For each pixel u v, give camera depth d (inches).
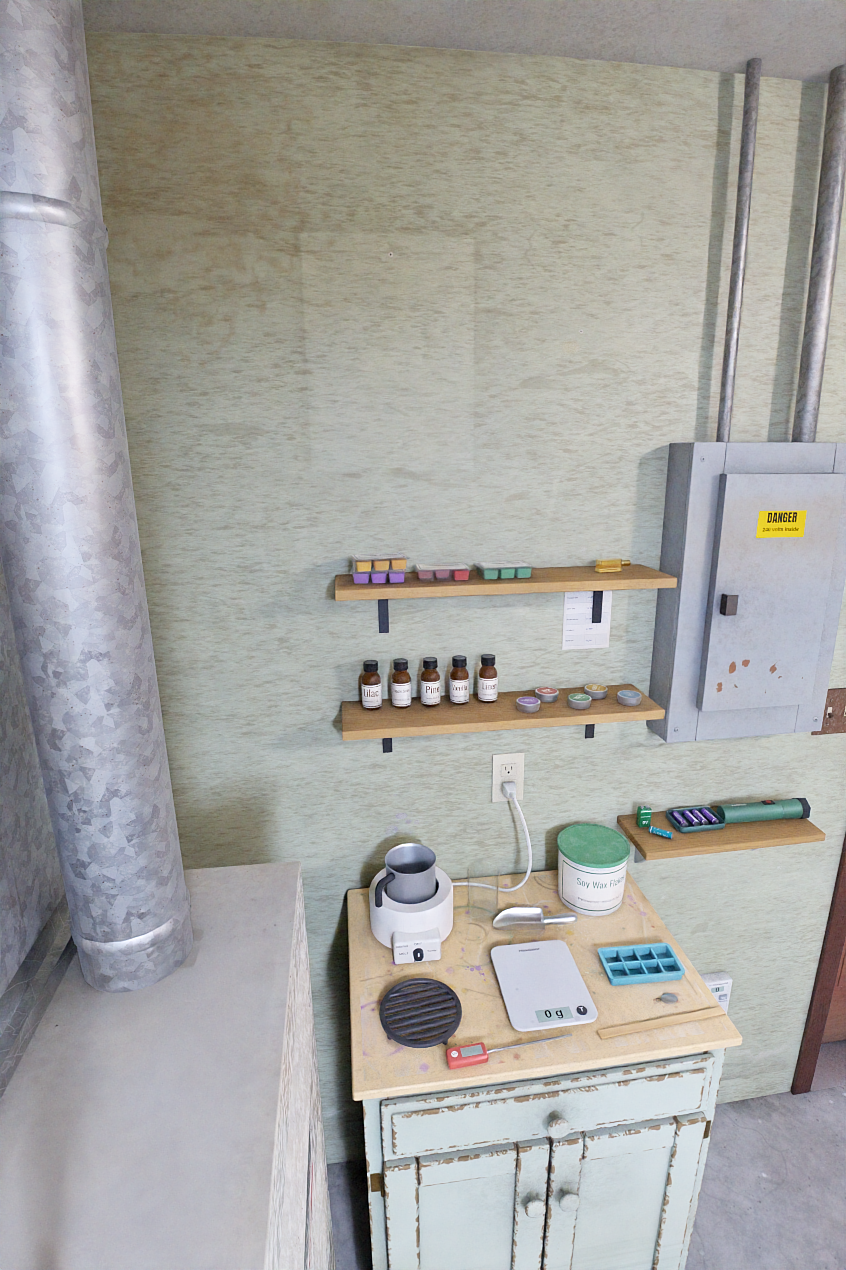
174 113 39.44
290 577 48.14
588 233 44.56
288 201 41.62
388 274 43.59
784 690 51.05
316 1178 28.99
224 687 49.68
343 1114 62.73
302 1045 25.36
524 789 55.59
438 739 53.25
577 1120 40.17
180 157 40.13
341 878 55.51
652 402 48.29
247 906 26.78
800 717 53.06
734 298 45.17
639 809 55.29
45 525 18.02
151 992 22.37
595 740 55.25
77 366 17.58
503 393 46.69
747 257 46.39
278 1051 20.11
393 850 50.78
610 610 52.22
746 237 44.11
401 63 40.35
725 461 46.39
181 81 39.03
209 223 41.35
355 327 44.21
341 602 49.15
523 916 51.32
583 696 49.73
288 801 52.92
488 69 41.07
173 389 43.69
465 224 43.39
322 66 39.83
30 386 17.04
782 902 63.02
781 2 35.64
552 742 54.74
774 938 64.16
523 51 40.83
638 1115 40.81
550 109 42.17
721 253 46.08
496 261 44.27
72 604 18.75
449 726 46.59
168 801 22.60
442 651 51.27
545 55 41.26
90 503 18.48
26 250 16.28
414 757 53.39
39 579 18.38
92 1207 15.64
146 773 21.30
